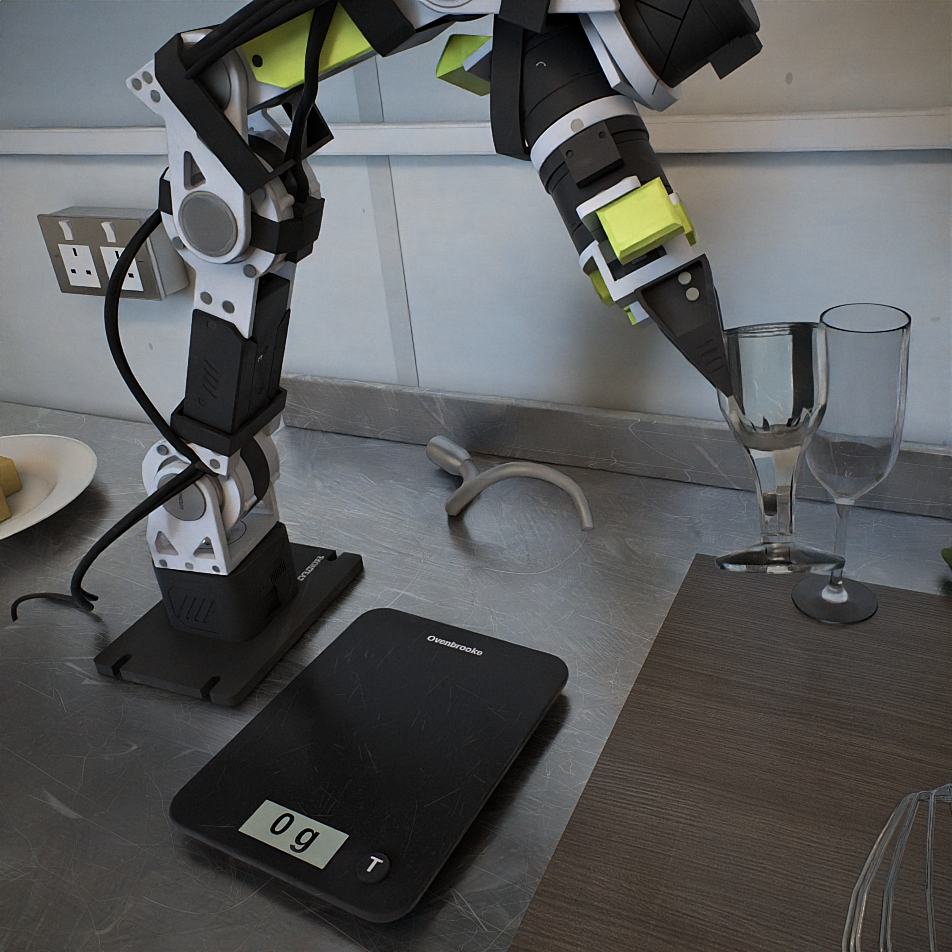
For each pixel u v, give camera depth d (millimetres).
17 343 1212
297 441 1016
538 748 596
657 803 548
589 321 847
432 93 811
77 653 726
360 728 600
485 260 864
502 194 826
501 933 488
